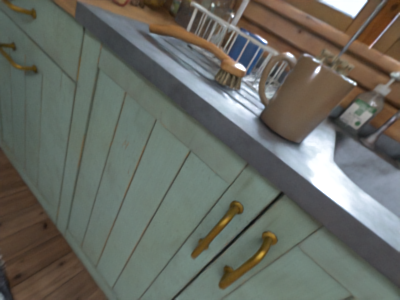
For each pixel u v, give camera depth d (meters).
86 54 0.404
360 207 0.233
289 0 0.730
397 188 0.570
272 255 0.294
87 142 0.493
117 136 0.424
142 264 0.499
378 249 0.204
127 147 0.416
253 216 0.294
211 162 0.310
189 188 0.353
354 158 0.606
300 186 0.229
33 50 0.513
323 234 0.249
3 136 0.823
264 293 0.324
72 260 0.832
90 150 0.495
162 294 0.476
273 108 0.310
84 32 0.395
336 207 0.214
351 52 0.627
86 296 0.768
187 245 0.386
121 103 0.392
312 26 0.649
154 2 0.678
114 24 0.342
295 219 0.262
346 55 0.645
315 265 0.268
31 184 0.775
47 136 0.604
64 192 0.629
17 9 0.442
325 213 0.222
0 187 0.912
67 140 0.535
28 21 0.490
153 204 0.417
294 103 0.286
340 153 0.620
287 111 0.294
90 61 0.403
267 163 0.242
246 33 0.444
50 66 0.489
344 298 0.259
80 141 0.501
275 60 0.298
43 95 0.553
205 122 0.274
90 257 0.659
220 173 0.306
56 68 0.477
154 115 0.348
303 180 0.225
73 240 0.689
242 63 0.470
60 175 0.613
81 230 0.643
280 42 0.735
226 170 0.299
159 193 0.399
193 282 0.404
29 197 0.935
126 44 0.314
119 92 0.387
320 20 0.698
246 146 0.251
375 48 0.644
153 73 0.300
